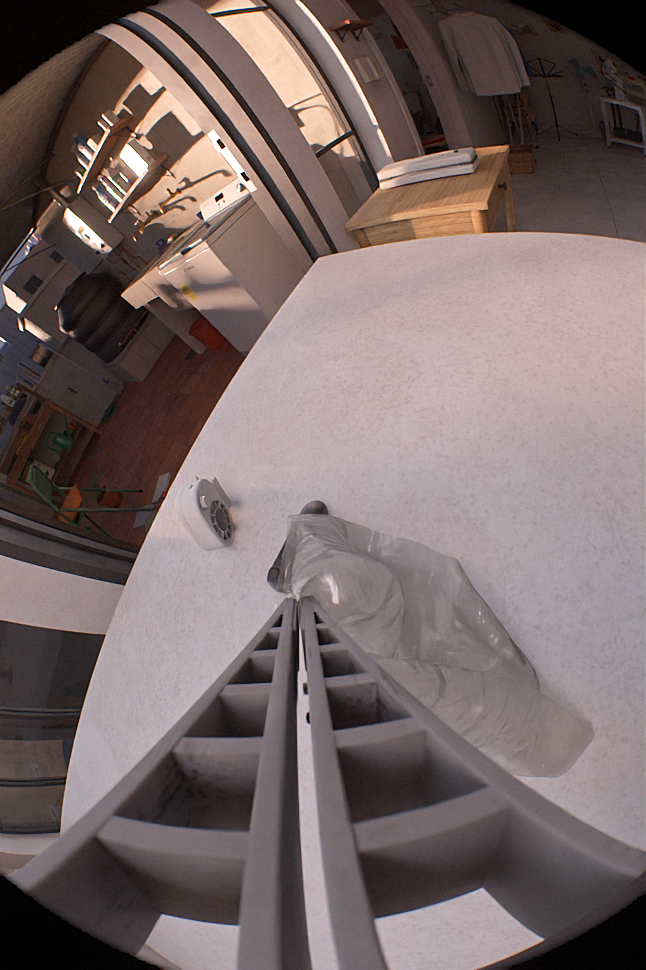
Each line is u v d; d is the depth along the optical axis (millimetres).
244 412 542
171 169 1224
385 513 338
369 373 435
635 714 150
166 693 378
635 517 213
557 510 253
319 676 52
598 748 154
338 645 67
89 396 3313
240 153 532
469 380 352
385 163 892
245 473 473
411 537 313
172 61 252
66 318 2359
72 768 415
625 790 120
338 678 51
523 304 356
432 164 640
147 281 1587
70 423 3157
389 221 692
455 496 308
